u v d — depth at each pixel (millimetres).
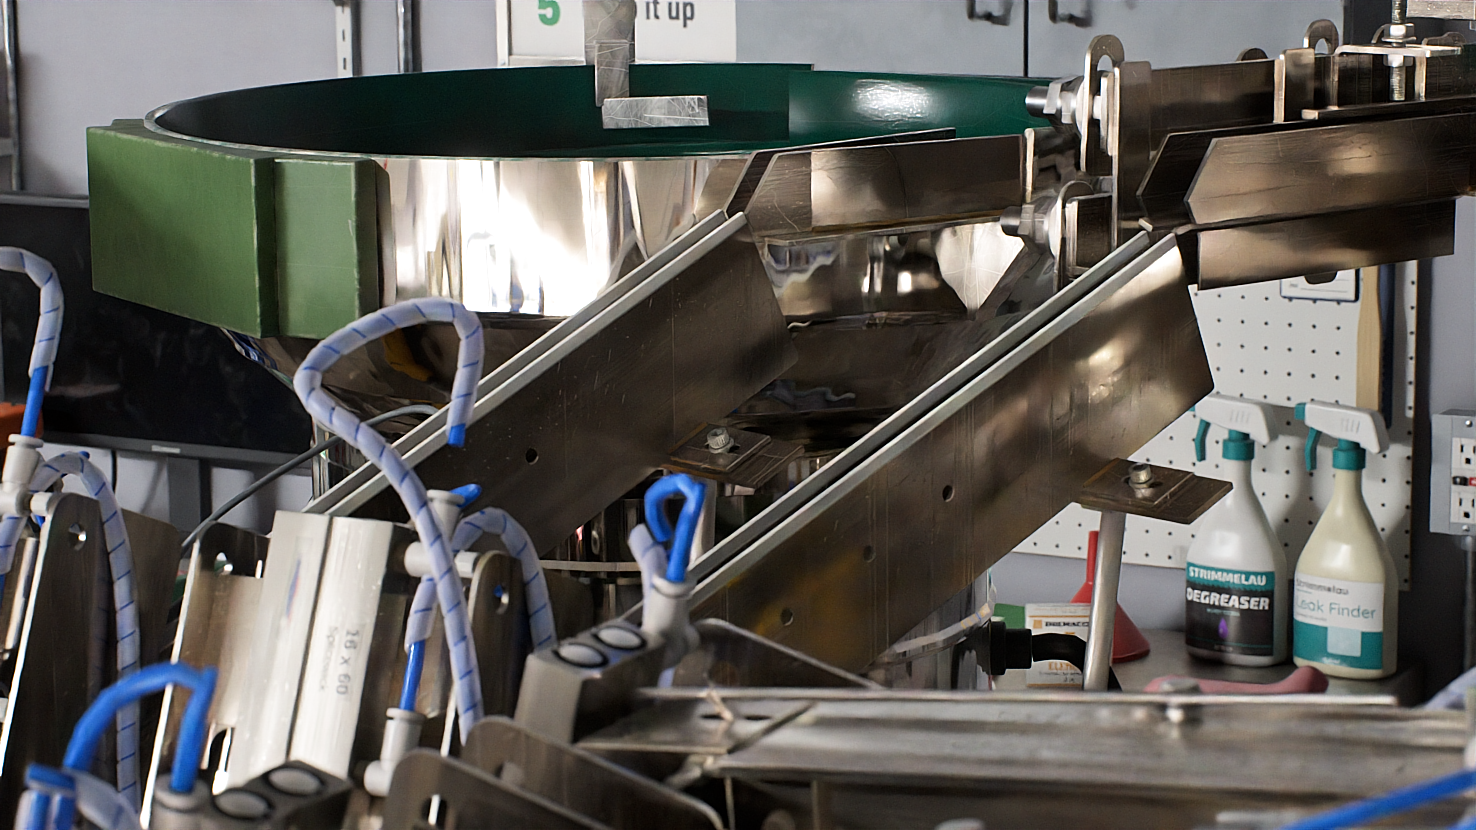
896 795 1022
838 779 1012
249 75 4157
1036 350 1626
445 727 1338
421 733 1342
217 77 4179
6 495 1428
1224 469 3640
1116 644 3584
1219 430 3635
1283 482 3611
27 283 4192
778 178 1736
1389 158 1772
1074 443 1651
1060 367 1638
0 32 4321
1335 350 3562
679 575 1125
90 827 1454
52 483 1506
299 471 4218
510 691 1353
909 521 1584
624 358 1689
